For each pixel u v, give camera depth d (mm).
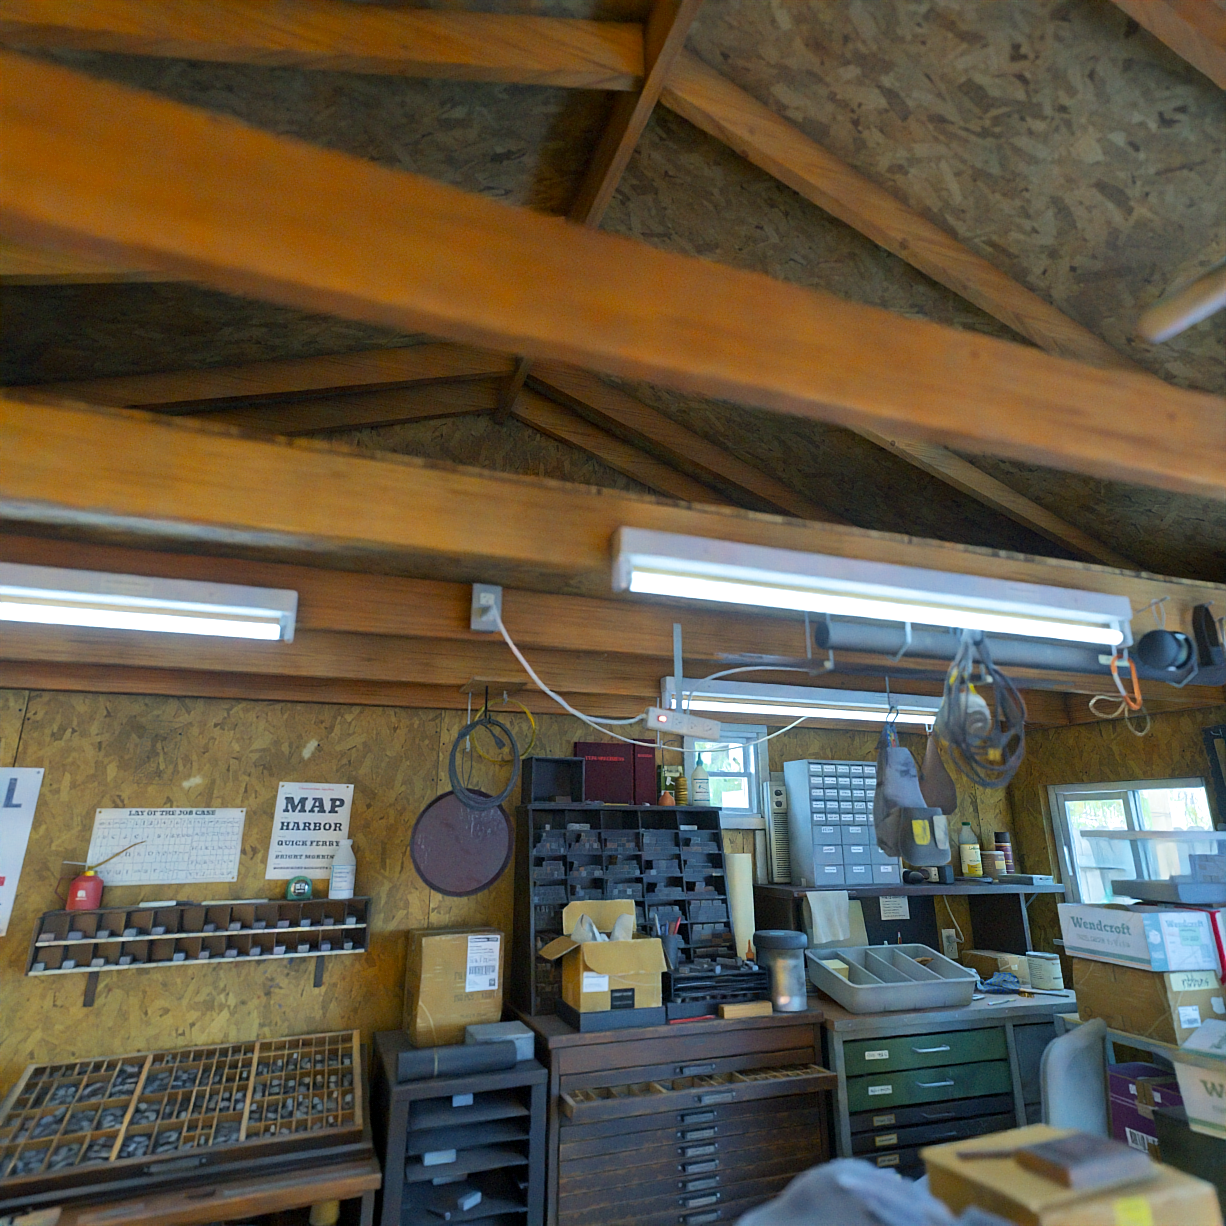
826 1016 2503
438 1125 1956
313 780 2616
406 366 2726
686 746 3117
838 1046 2447
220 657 2245
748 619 2195
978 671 2451
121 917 2265
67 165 624
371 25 1549
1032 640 2512
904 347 916
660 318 798
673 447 3046
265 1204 1801
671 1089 2255
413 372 2729
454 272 724
